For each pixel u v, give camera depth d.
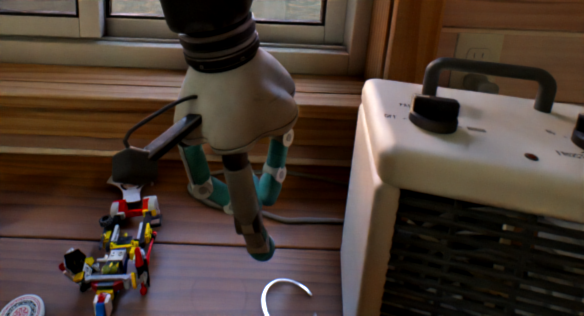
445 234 0.267
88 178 0.559
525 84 0.596
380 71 0.594
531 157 0.258
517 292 0.263
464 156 0.260
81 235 0.461
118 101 0.561
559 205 0.241
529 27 0.575
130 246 0.416
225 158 0.265
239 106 0.263
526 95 0.600
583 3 0.565
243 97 0.264
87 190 0.535
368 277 0.288
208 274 0.418
